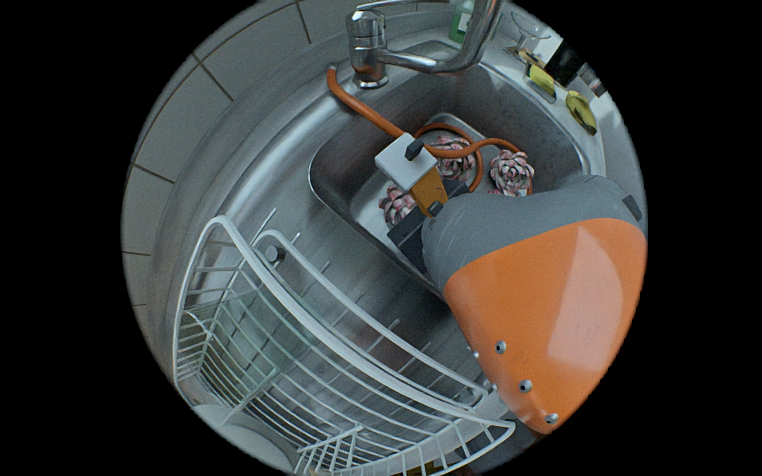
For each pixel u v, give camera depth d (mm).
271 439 87
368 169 334
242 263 148
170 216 135
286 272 169
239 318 161
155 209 110
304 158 187
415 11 186
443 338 157
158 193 107
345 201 330
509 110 264
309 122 195
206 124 133
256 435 74
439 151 237
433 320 161
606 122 203
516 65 230
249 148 196
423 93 268
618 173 273
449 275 109
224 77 105
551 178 283
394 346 157
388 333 138
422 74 216
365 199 361
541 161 296
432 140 380
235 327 157
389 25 193
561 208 55
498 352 51
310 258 171
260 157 190
